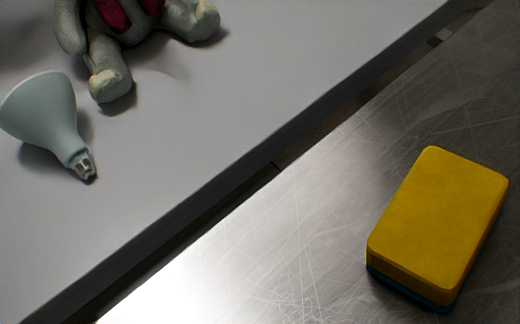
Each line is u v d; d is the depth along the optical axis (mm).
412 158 520
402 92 565
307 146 1707
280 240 488
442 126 536
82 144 778
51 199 772
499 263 456
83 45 852
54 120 769
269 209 506
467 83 562
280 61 870
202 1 885
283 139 837
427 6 901
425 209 449
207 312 459
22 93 755
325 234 486
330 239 483
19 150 827
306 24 910
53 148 775
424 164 473
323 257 475
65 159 768
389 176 512
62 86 784
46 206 766
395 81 574
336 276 464
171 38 927
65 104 781
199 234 1578
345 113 1761
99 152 809
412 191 460
